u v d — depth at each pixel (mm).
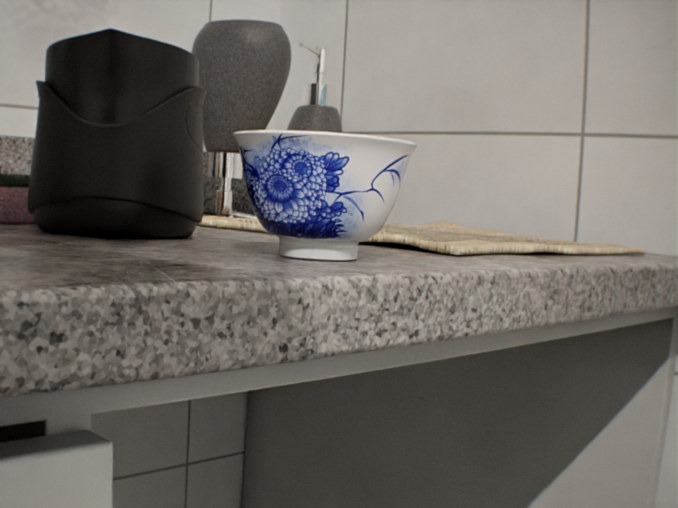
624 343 680
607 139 707
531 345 748
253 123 734
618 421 684
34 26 794
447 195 839
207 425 1008
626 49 688
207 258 344
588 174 723
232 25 719
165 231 444
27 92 799
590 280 438
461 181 826
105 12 845
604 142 709
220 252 381
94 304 232
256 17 984
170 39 905
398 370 865
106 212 425
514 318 386
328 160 342
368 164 346
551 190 752
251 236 529
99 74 418
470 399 799
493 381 780
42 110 436
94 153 419
